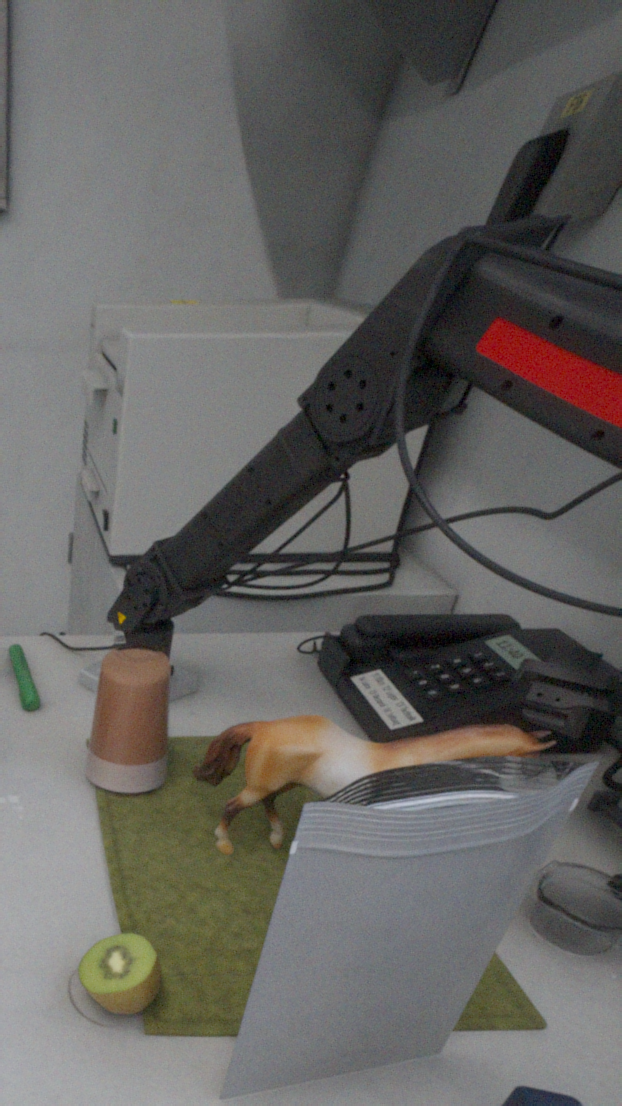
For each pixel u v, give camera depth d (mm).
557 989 551
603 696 583
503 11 1097
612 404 465
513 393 494
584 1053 510
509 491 961
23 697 850
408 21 1116
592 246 884
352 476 1070
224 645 977
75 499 1569
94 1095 484
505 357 493
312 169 1340
